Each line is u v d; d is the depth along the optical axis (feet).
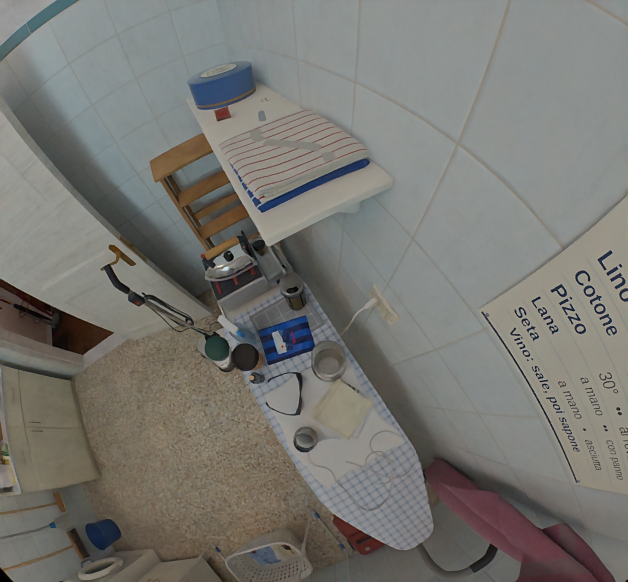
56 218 1.824
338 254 2.618
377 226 1.593
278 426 2.355
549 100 0.333
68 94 1.239
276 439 4.640
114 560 1.880
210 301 6.093
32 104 0.945
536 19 0.198
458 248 1.010
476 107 0.556
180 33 1.557
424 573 1.891
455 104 0.617
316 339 2.777
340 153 1.094
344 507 1.916
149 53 1.551
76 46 0.878
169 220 3.823
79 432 3.941
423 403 2.445
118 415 4.643
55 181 1.476
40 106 1.050
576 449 0.561
